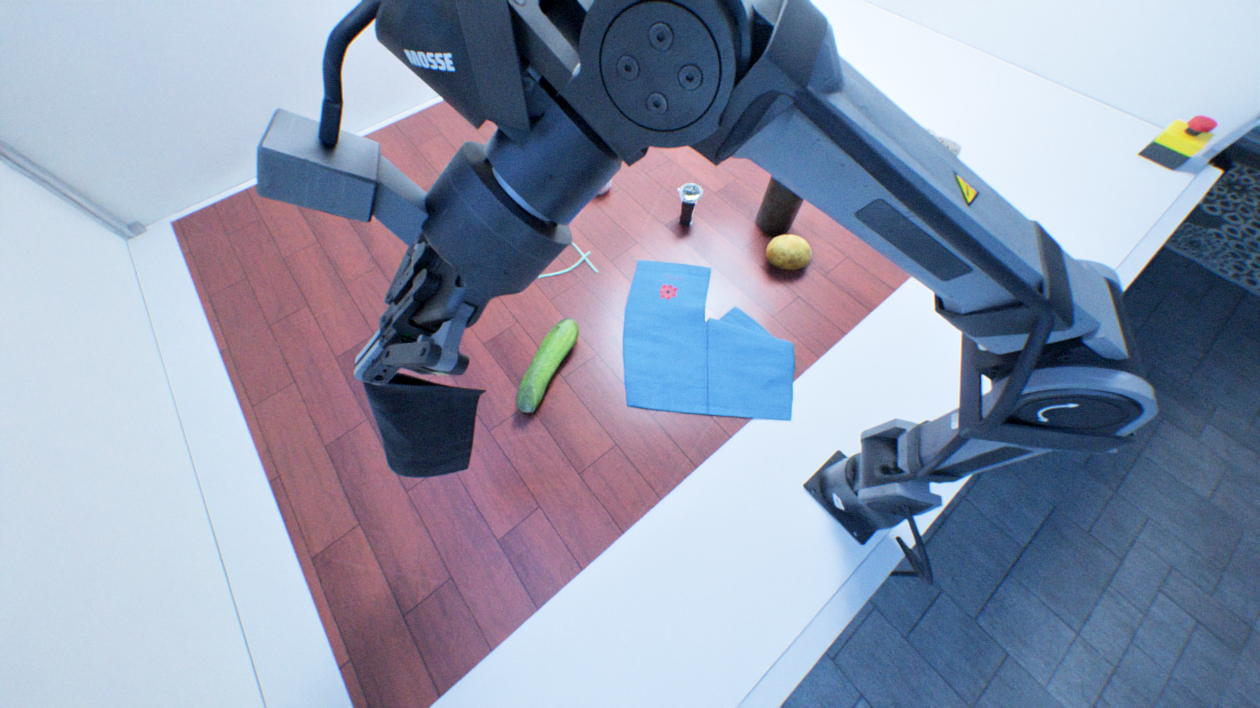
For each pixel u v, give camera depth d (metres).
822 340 0.699
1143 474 1.315
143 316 0.745
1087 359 0.208
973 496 1.298
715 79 0.139
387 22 0.163
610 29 0.136
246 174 0.915
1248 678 1.075
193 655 0.456
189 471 0.614
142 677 0.403
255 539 0.577
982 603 1.166
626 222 0.836
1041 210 0.823
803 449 0.615
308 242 0.833
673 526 0.571
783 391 0.655
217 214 0.877
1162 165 0.870
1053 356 0.214
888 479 0.411
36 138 0.699
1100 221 0.806
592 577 0.544
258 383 0.689
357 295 0.768
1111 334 0.200
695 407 0.647
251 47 0.786
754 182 0.880
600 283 0.767
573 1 0.175
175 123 0.791
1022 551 1.227
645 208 0.853
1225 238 1.738
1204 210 1.813
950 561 1.216
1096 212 0.817
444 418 0.366
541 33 0.158
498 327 0.728
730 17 0.128
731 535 0.564
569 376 0.680
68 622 0.380
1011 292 0.175
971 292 0.196
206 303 0.769
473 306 0.234
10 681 0.325
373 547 0.568
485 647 0.511
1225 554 1.206
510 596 0.536
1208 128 0.810
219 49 0.762
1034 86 1.011
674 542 0.561
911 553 0.540
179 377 0.699
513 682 0.495
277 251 0.824
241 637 0.520
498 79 0.170
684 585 0.537
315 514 0.590
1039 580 1.188
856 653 1.121
